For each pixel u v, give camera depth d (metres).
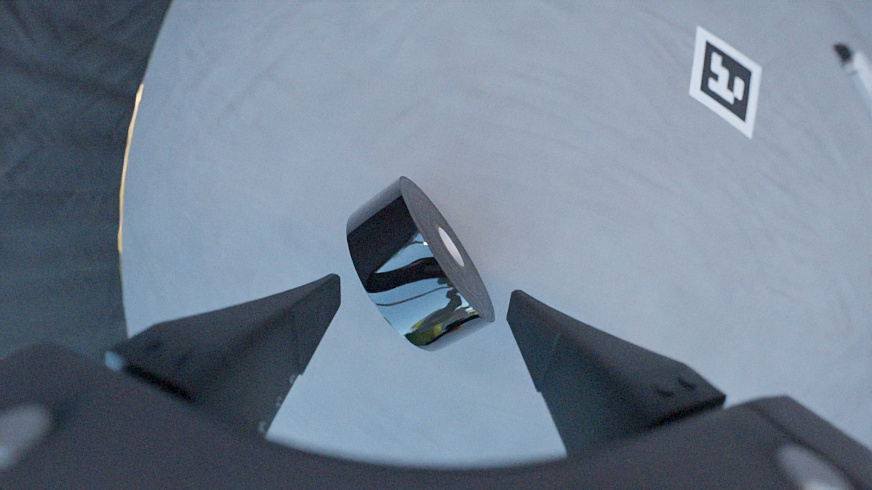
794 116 0.121
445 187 0.203
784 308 0.141
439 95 0.196
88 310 0.280
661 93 0.158
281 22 0.217
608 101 0.170
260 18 0.222
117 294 0.340
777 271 0.142
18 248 0.163
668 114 0.159
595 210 0.183
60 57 0.154
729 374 0.161
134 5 0.210
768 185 0.139
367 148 0.211
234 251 0.252
